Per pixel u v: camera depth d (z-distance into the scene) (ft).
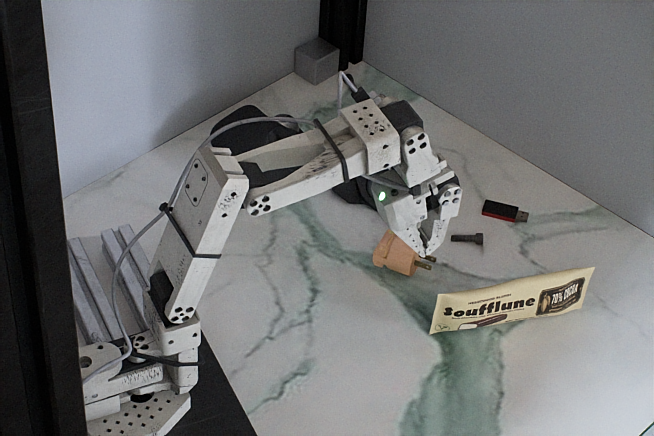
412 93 5.168
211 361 3.953
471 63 4.874
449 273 4.450
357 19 5.134
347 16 5.067
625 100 4.435
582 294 4.317
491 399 4.060
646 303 4.398
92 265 4.385
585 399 4.080
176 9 4.538
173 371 3.708
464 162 4.879
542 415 4.025
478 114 4.975
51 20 4.139
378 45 5.196
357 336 4.219
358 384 4.074
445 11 4.844
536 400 4.067
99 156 4.638
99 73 4.421
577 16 4.413
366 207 4.669
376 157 3.453
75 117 4.446
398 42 5.104
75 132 4.484
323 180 3.430
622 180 4.614
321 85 5.173
